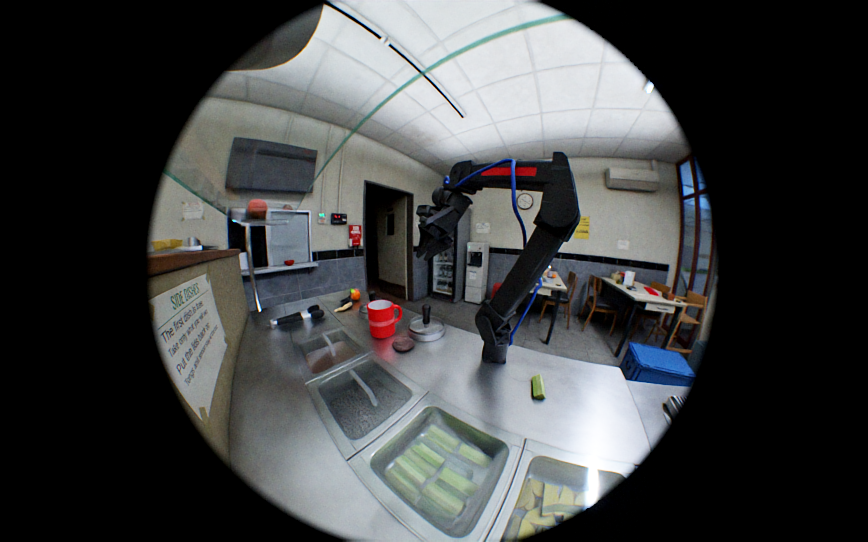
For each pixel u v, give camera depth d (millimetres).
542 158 2054
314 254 1540
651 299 734
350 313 567
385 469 130
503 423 173
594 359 1071
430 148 2202
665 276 1019
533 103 1007
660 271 1081
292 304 583
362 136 1721
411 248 2838
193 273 111
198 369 71
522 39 394
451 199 380
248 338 290
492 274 2993
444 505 75
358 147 1723
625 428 81
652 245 1154
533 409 186
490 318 314
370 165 1933
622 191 1360
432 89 1029
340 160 1581
